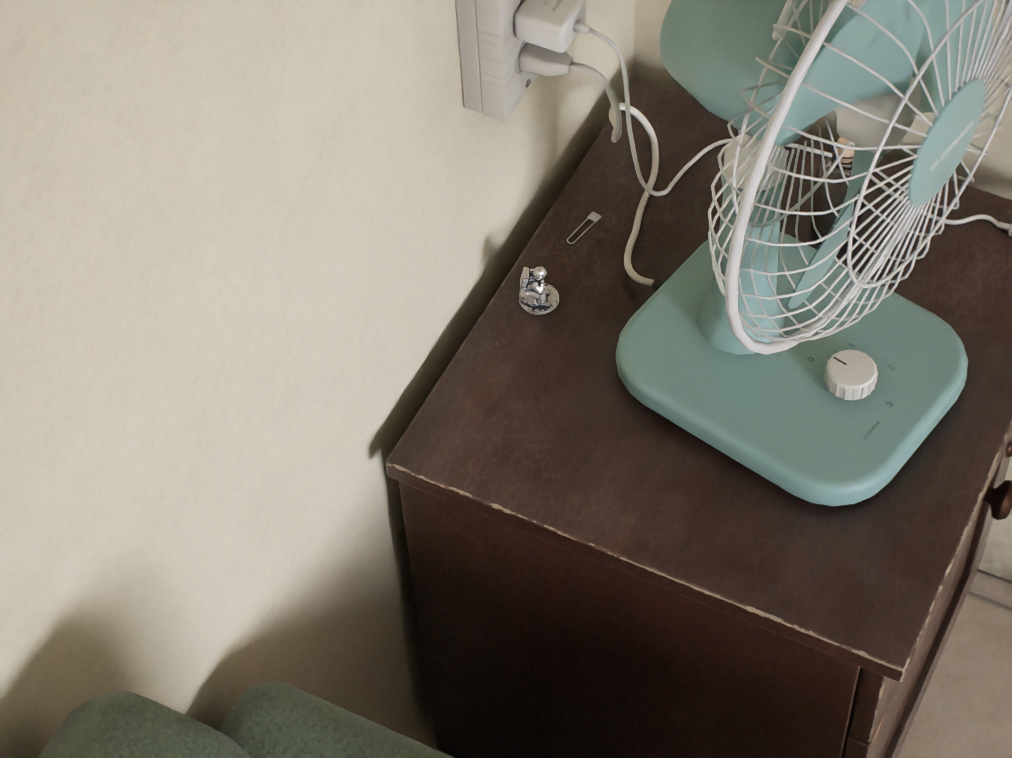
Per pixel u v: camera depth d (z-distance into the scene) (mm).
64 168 960
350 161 1261
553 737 1696
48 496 1057
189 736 1048
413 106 1322
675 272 1506
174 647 1272
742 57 1214
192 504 1223
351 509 1476
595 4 1582
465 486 1428
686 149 1622
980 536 1801
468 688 1702
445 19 1320
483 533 1485
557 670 1597
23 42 893
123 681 1220
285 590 1412
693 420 1425
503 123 1487
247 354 1221
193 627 1288
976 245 1549
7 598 1054
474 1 1315
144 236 1055
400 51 1272
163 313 1104
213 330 1167
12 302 959
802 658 1405
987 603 2020
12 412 994
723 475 1426
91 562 1127
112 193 1009
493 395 1477
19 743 1123
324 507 1425
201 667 1322
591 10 1579
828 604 1358
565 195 1596
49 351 1007
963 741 1928
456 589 1574
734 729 1532
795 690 1443
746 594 1365
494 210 1534
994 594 2026
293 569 1412
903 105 1116
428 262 1445
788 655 1411
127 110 995
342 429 1405
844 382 1415
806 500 1402
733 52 1217
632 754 1649
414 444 1452
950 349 1450
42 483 1046
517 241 1609
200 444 1204
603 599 1475
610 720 1620
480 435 1455
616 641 1514
